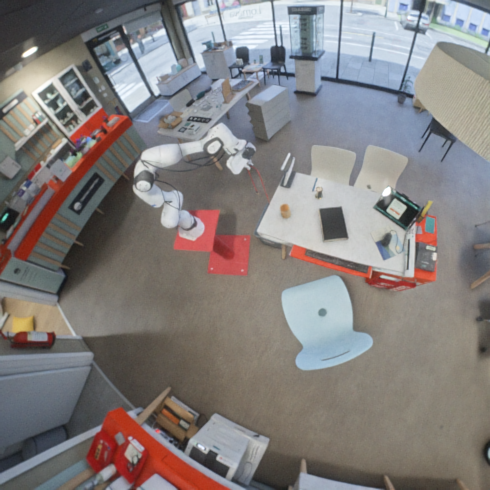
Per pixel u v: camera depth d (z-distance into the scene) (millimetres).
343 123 3176
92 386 805
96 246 1888
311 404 1039
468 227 1941
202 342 1364
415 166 2565
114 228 2078
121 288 1595
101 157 1986
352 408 990
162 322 1437
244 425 892
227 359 1286
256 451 684
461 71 319
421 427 761
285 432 866
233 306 1600
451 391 917
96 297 1468
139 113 4033
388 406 957
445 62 361
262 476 566
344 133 3015
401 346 1296
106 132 2020
